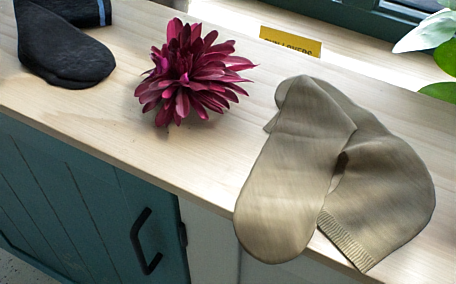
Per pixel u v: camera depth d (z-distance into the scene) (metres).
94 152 0.472
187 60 0.462
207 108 0.498
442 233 0.408
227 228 0.482
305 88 0.489
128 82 0.522
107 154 0.461
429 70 1.005
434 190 0.433
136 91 0.491
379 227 0.409
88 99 0.506
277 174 0.443
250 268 0.547
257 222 0.412
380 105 0.502
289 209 0.415
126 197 0.555
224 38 0.569
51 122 0.485
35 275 1.275
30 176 0.701
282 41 0.720
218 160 0.456
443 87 0.540
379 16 1.028
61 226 0.820
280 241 0.405
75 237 0.827
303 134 0.468
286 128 0.473
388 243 0.400
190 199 0.443
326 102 0.482
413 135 0.476
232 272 0.563
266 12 1.128
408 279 0.382
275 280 0.537
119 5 0.609
